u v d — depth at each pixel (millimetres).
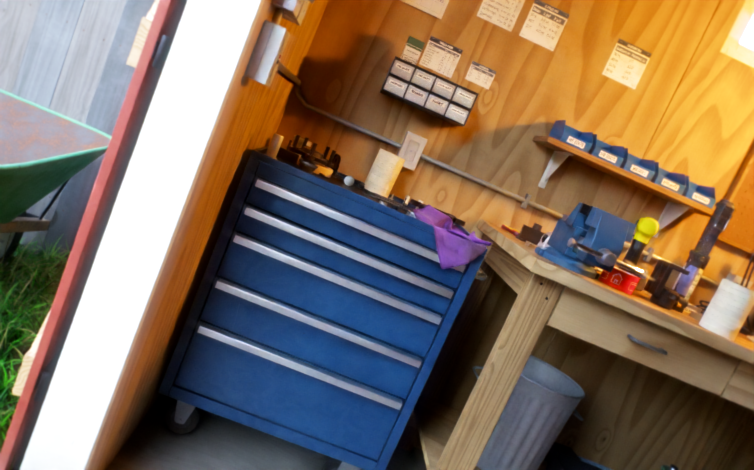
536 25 2008
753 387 1606
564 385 1952
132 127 1160
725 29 2036
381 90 1919
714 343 1526
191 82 1085
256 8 1068
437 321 1608
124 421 1438
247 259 1585
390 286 1613
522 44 2019
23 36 2234
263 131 1740
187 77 1084
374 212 1574
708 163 2115
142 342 1267
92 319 1155
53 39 2240
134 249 1135
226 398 1651
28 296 1995
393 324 1632
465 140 2068
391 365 1653
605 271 1602
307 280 1601
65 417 1188
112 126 2304
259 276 1594
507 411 1774
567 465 2018
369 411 1674
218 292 1598
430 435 1894
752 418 2246
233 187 1618
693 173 2119
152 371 1542
